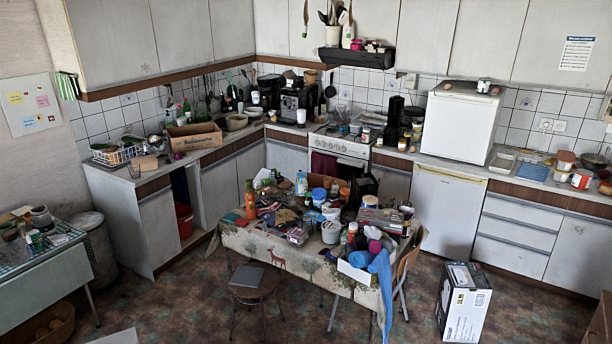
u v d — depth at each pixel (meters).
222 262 3.239
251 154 3.702
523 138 3.149
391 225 2.079
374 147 3.216
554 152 3.073
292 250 2.158
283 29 3.547
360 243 2.010
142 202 2.756
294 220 2.389
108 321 2.684
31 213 2.225
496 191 2.841
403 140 3.110
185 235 3.306
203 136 3.114
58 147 2.728
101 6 2.440
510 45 2.675
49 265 2.168
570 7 2.438
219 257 3.297
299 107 3.643
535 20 2.552
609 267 2.649
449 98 2.816
